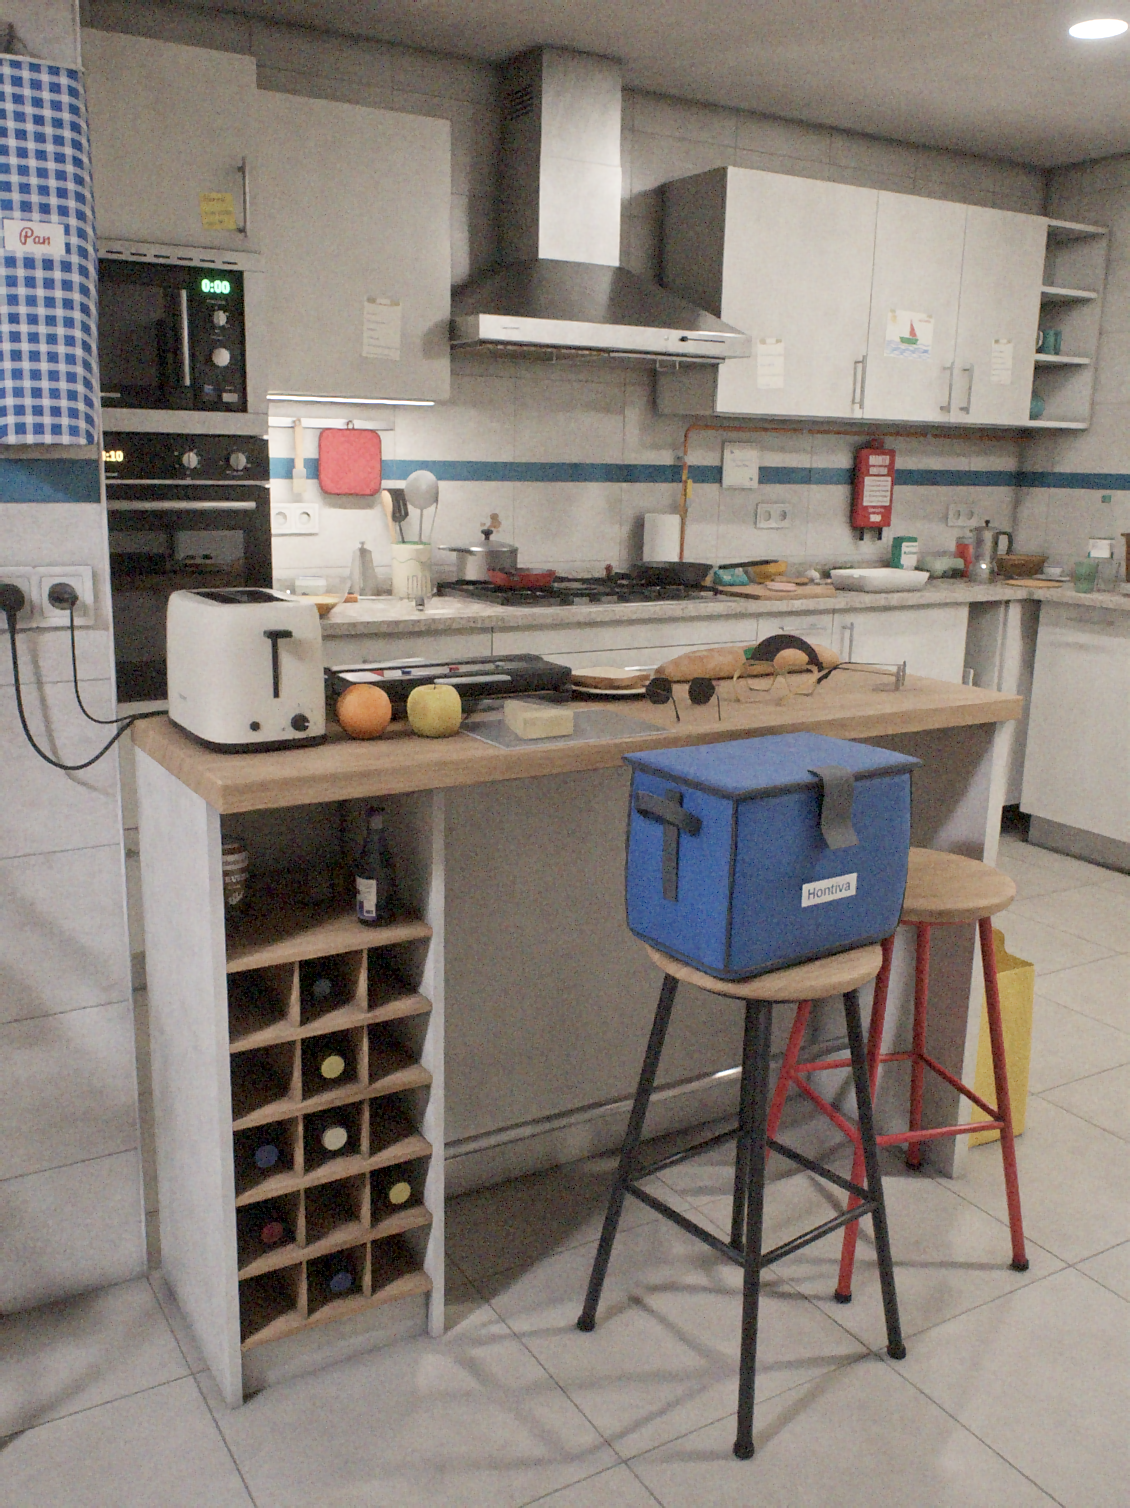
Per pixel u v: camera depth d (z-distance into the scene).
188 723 1.771
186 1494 1.688
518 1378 1.913
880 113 4.225
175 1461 1.742
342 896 1.969
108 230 2.817
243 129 2.915
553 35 3.513
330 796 1.638
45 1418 1.814
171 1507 1.666
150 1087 2.761
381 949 2.020
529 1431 1.809
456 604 3.661
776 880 1.684
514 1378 1.913
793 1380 1.921
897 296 4.291
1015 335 4.598
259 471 3.065
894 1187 2.439
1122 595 4.329
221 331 2.973
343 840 2.114
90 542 1.859
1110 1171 2.510
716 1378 1.921
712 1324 2.041
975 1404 1.879
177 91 2.830
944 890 2.080
